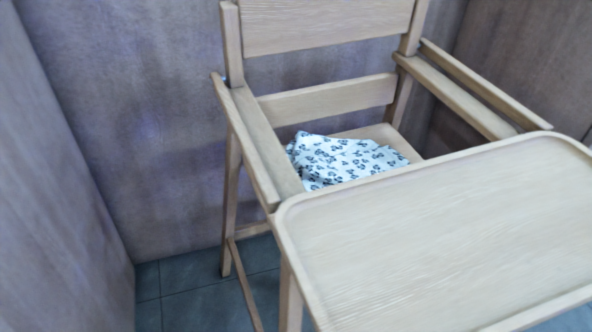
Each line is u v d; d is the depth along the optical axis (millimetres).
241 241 1291
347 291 365
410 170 475
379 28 685
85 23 733
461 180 476
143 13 750
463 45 980
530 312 341
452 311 351
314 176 705
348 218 430
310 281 371
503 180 477
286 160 522
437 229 420
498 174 485
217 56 850
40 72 726
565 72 731
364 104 790
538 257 395
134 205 1063
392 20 684
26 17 699
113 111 866
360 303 356
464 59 986
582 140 729
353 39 681
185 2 759
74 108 836
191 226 1183
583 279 377
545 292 366
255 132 567
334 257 393
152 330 1070
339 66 956
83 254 770
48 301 580
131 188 1022
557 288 369
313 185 703
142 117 895
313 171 702
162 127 928
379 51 961
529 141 528
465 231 418
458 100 634
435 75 694
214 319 1094
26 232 553
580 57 698
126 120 889
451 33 987
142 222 1114
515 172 488
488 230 420
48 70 770
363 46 938
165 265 1222
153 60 816
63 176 742
